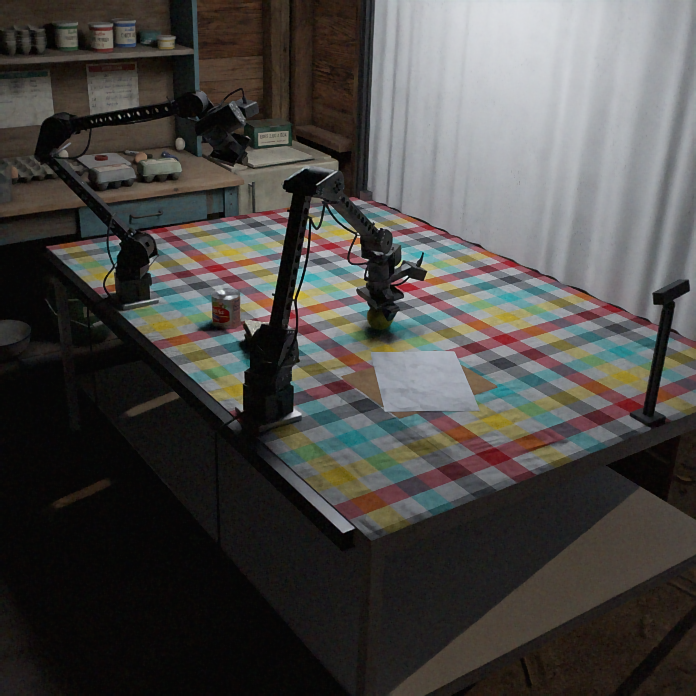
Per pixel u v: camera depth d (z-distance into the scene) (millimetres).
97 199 2652
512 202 3144
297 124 4294
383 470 1987
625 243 2780
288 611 2311
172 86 3940
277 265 3084
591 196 2858
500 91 3076
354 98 3840
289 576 2431
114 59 3766
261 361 2168
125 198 3368
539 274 3086
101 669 2424
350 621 2286
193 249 3198
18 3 3495
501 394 2315
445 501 1891
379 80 3604
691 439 3584
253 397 2130
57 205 3242
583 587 2429
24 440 3424
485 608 2344
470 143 3251
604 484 2869
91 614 2607
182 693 2359
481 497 1911
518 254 3170
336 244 3292
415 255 3215
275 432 2115
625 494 2823
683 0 2450
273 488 2793
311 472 1972
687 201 2570
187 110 2489
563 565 2508
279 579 2419
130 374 3428
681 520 2711
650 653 2540
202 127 2508
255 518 2654
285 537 2579
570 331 2676
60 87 3692
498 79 3074
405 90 3488
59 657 2458
